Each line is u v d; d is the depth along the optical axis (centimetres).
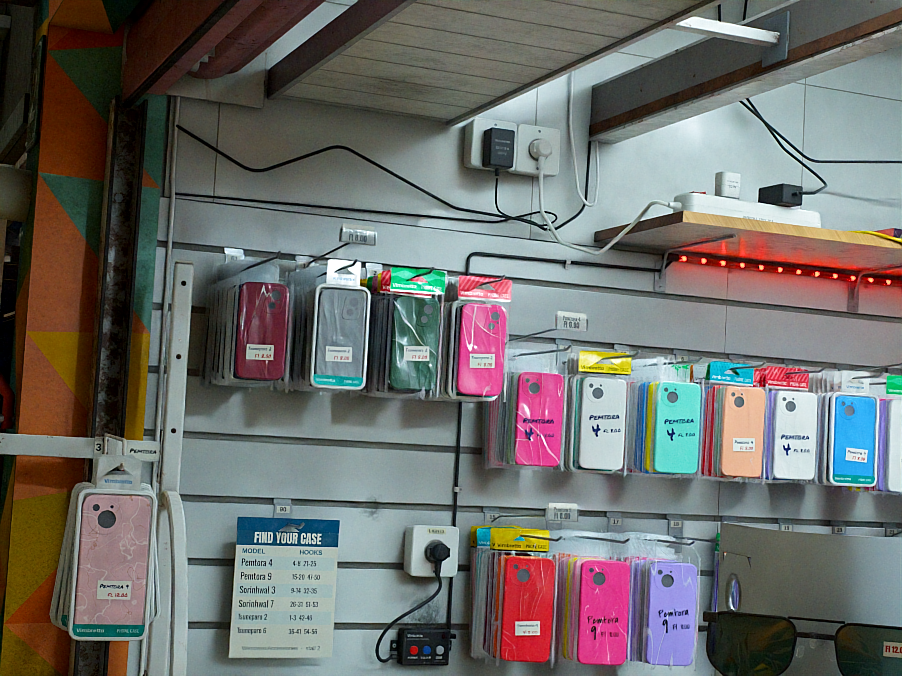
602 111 269.5
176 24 203.1
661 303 275.8
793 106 291.0
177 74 216.9
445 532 252.5
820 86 293.7
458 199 262.7
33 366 231.9
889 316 295.8
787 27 218.1
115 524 182.5
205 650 240.1
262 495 245.0
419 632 251.6
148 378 238.8
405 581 253.8
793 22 217.4
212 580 241.1
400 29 206.3
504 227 265.8
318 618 243.4
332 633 244.1
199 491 241.1
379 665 251.3
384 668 251.6
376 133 257.4
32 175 238.8
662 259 276.4
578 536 256.0
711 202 250.5
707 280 279.9
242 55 228.6
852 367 293.1
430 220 260.4
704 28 214.7
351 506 252.1
